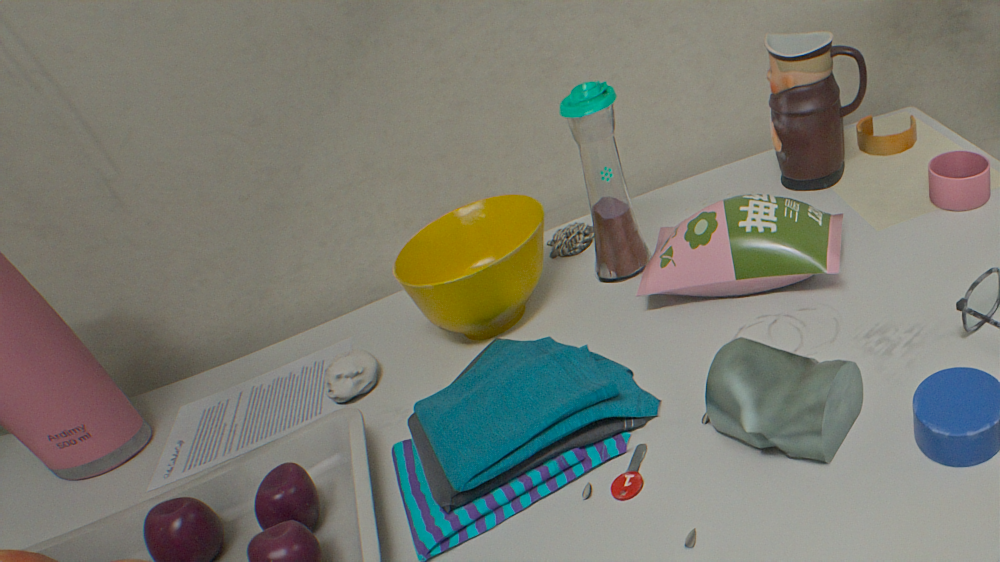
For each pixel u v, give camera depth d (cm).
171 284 66.8
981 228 78.5
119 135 60.4
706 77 89.6
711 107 91.6
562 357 60.9
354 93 69.3
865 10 96.3
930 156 91.2
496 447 52.5
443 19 71.2
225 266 68.8
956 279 72.0
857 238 78.2
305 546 46.8
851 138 96.2
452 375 65.9
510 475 53.9
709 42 87.9
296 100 66.6
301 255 72.5
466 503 53.0
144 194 62.9
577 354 61.5
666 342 67.4
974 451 54.3
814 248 69.6
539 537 51.8
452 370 66.5
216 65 62.0
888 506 52.7
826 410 53.8
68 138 59.0
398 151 74.1
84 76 57.9
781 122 82.1
